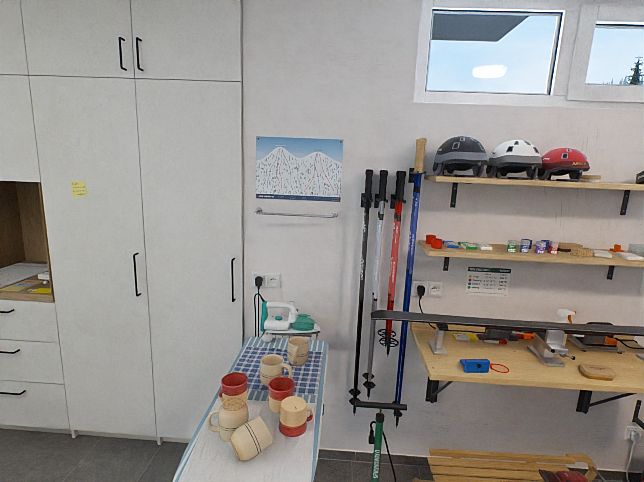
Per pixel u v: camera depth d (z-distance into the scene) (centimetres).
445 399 200.7
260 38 168.9
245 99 174.7
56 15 169.7
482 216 179.8
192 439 108.1
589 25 167.7
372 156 176.8
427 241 174.7
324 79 171.0
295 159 178.8
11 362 208.4
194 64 170.8
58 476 192.6
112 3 167.3
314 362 152.0
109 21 169.0
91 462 202.2
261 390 132.3
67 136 180.7
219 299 193.8
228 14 165.7
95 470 197.2
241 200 182.7
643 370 156.5
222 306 194.5
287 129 176.4
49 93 177.0
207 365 202.0
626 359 165.3
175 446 216.0
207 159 179.3
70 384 209.2
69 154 182.5
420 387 200.1
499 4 169.7
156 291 194.8
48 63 174.2
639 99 172.8
